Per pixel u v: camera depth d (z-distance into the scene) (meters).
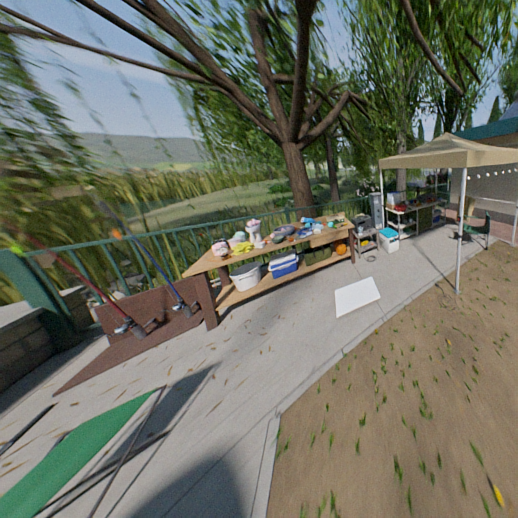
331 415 1.294
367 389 1.382
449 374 1.446
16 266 1.942
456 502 1.060
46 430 1.608
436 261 2.902
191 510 1.152
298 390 1.424
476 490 1.086
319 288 2.406
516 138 4.038
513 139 4.088
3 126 2.817
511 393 1.380
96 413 1.608
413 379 1.419
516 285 2.349
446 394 1.350
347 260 3.055
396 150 6.119
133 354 1.917
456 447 1.175
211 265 1.874
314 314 2.010
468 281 2.413
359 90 6.857
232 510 1.117
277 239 2.310
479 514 1.045
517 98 5.524
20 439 1.607
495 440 1.207
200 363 1.729
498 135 3.945
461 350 1.596
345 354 1.591
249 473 1.185
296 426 1.281
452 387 1.382
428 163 2.267
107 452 1.412
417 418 1.256
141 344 1.994
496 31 1.814
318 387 1.411
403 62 5.438
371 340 1.689
